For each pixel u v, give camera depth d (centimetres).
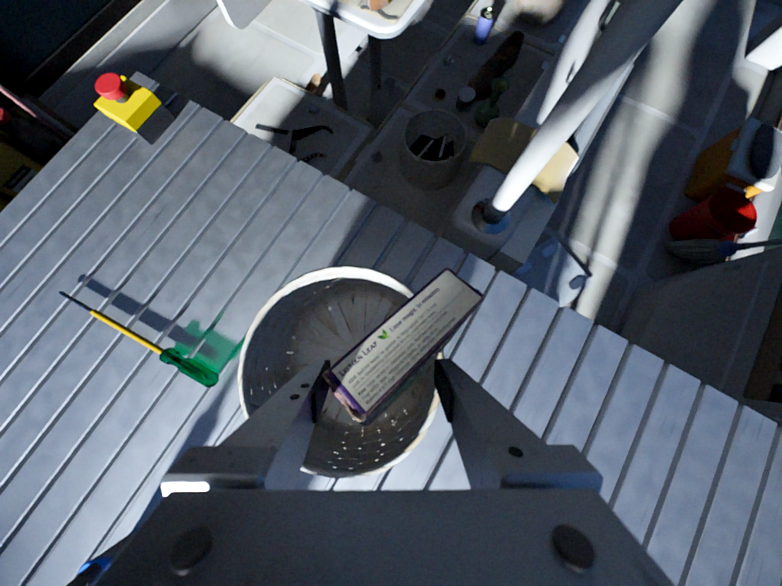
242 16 115.0
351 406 12.0
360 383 12.3
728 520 35.8
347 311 42.1
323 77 164.7
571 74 65.0
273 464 7.2
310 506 5.4
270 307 28.4
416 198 97.2
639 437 38.3
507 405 39.1
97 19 138.8
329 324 41.8
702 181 136.9
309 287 34.6
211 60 168.6
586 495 5.6
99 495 37.4
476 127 103.1
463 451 10.0
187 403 39.8
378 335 13.3
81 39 137.8
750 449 37.5
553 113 32.6
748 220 123.3
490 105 95.5
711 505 36.3
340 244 44.6
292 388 11.3
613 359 40.3
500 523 5.1
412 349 13.0
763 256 88.3
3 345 41.9
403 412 38.8
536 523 5.1
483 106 97.4
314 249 44.5
